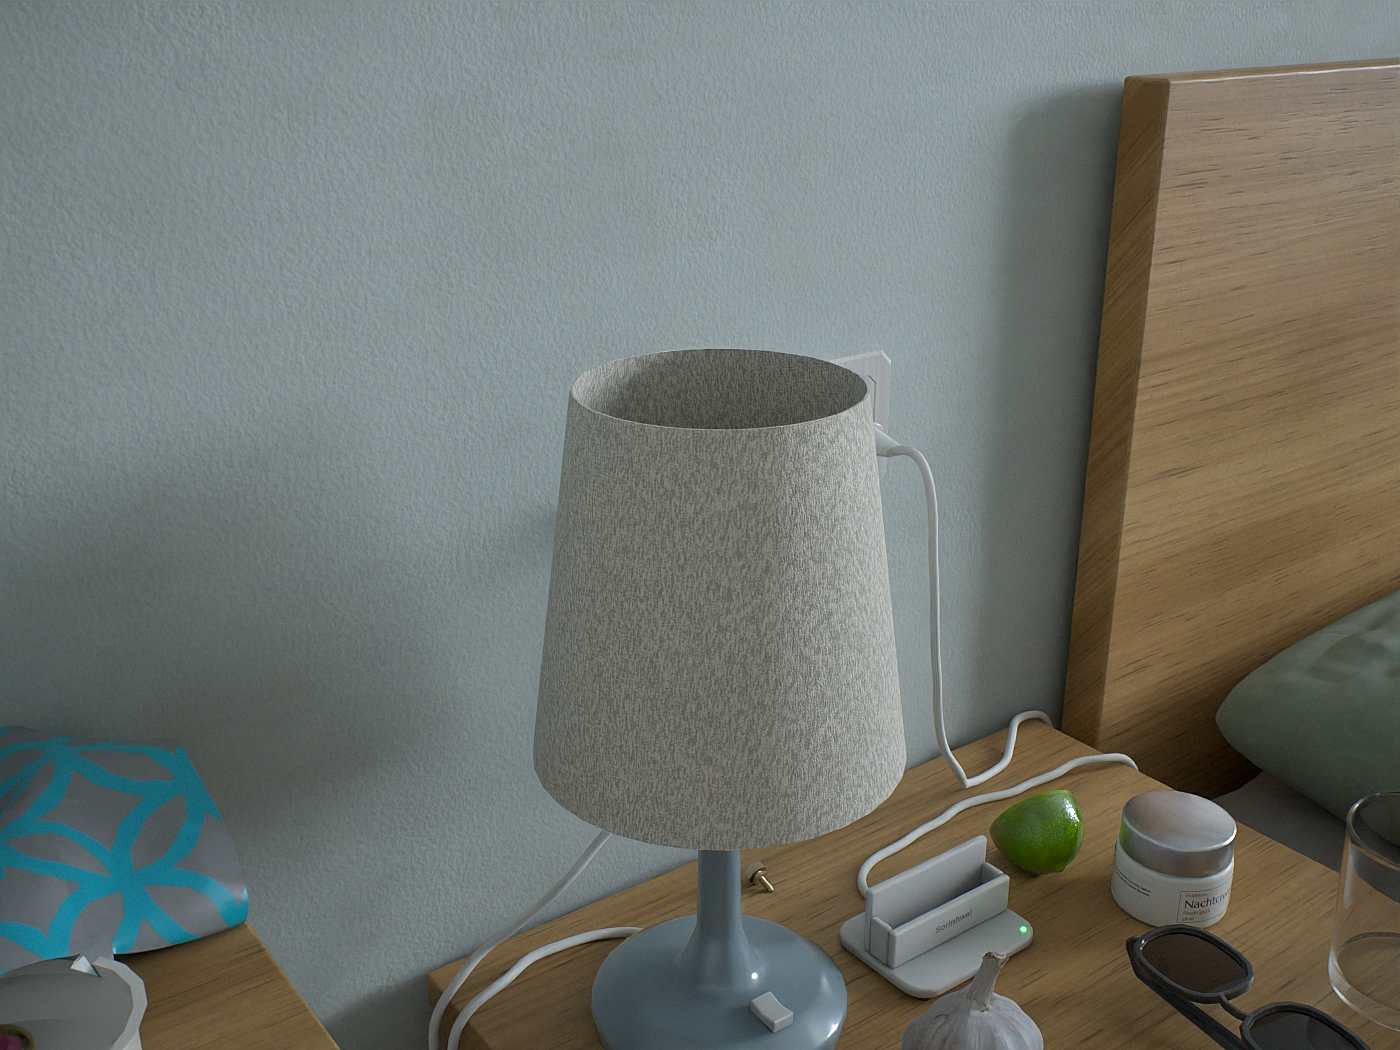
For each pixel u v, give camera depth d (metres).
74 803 0.527
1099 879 0.825
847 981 0.744
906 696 0.935
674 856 0.852
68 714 0.611
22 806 0.519
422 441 0.673
